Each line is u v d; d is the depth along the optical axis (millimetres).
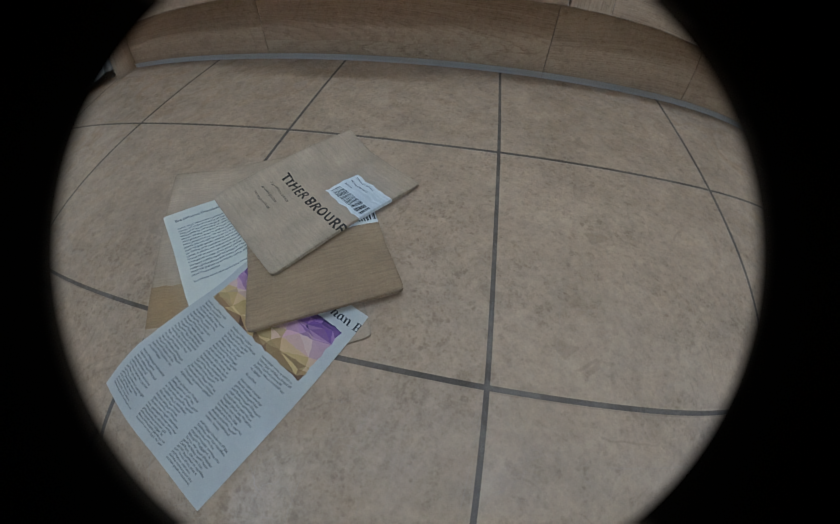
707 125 519
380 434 235
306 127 486
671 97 551
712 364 257
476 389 255
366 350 276
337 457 225
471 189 398
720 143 484
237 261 327
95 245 349
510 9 508
